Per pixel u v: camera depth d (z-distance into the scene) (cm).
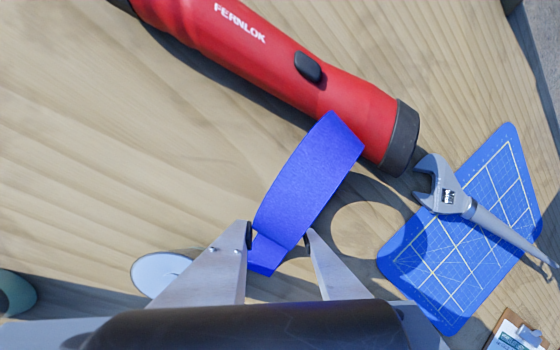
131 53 13.0
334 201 20.9
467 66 23.3
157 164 14.8
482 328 38.8
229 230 12.5
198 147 15.5
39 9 11.3
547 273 44.1
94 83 12.7
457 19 21.4
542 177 34.6
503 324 41.0
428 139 23.6
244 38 12.8
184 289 8.0
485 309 37.6
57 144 12.7
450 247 29.3
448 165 24.2
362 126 16.6
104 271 15.1
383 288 26.4
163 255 12.5
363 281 24.8
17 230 12.9
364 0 17.6
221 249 10.7
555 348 57.5
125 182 14.4
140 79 13.5
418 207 25.5
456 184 25.2
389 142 17.6
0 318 12.7
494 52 24.4
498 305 39.1
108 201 14.3
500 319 40.2
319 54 17.2
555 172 35.8
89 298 15.1
